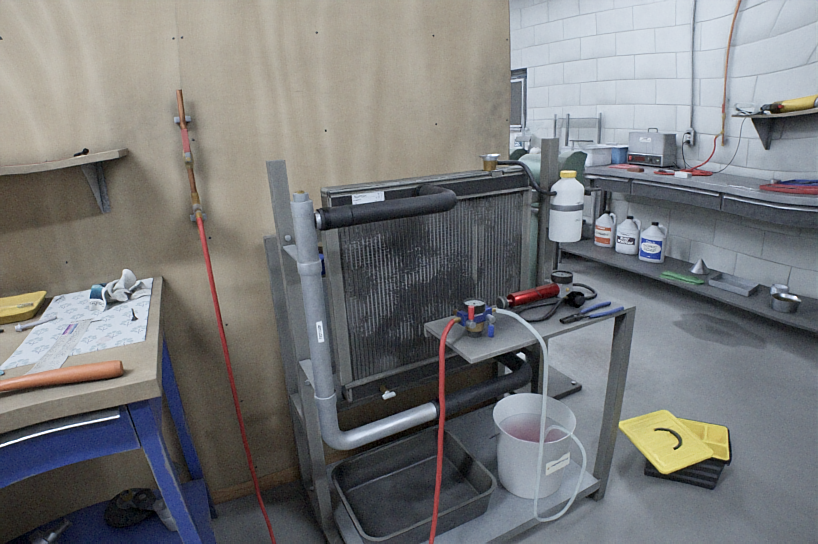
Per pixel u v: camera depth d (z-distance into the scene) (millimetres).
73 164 932
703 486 1462
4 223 1075
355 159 1485
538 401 1564
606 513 1438
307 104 1372
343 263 1203
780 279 2679
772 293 2568
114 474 1375
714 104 2882
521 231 1453
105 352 841
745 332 2542
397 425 1152
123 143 1174
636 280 3528
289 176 1404
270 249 1356
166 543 1161
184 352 1396
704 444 1453
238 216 1367
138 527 1210
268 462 1630
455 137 1631
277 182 1078
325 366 1013
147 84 1162
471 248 1384
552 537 1375
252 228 1394
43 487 1283
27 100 1034
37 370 764
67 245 1166
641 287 3381
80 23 1041
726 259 3048
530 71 4510
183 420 1373
